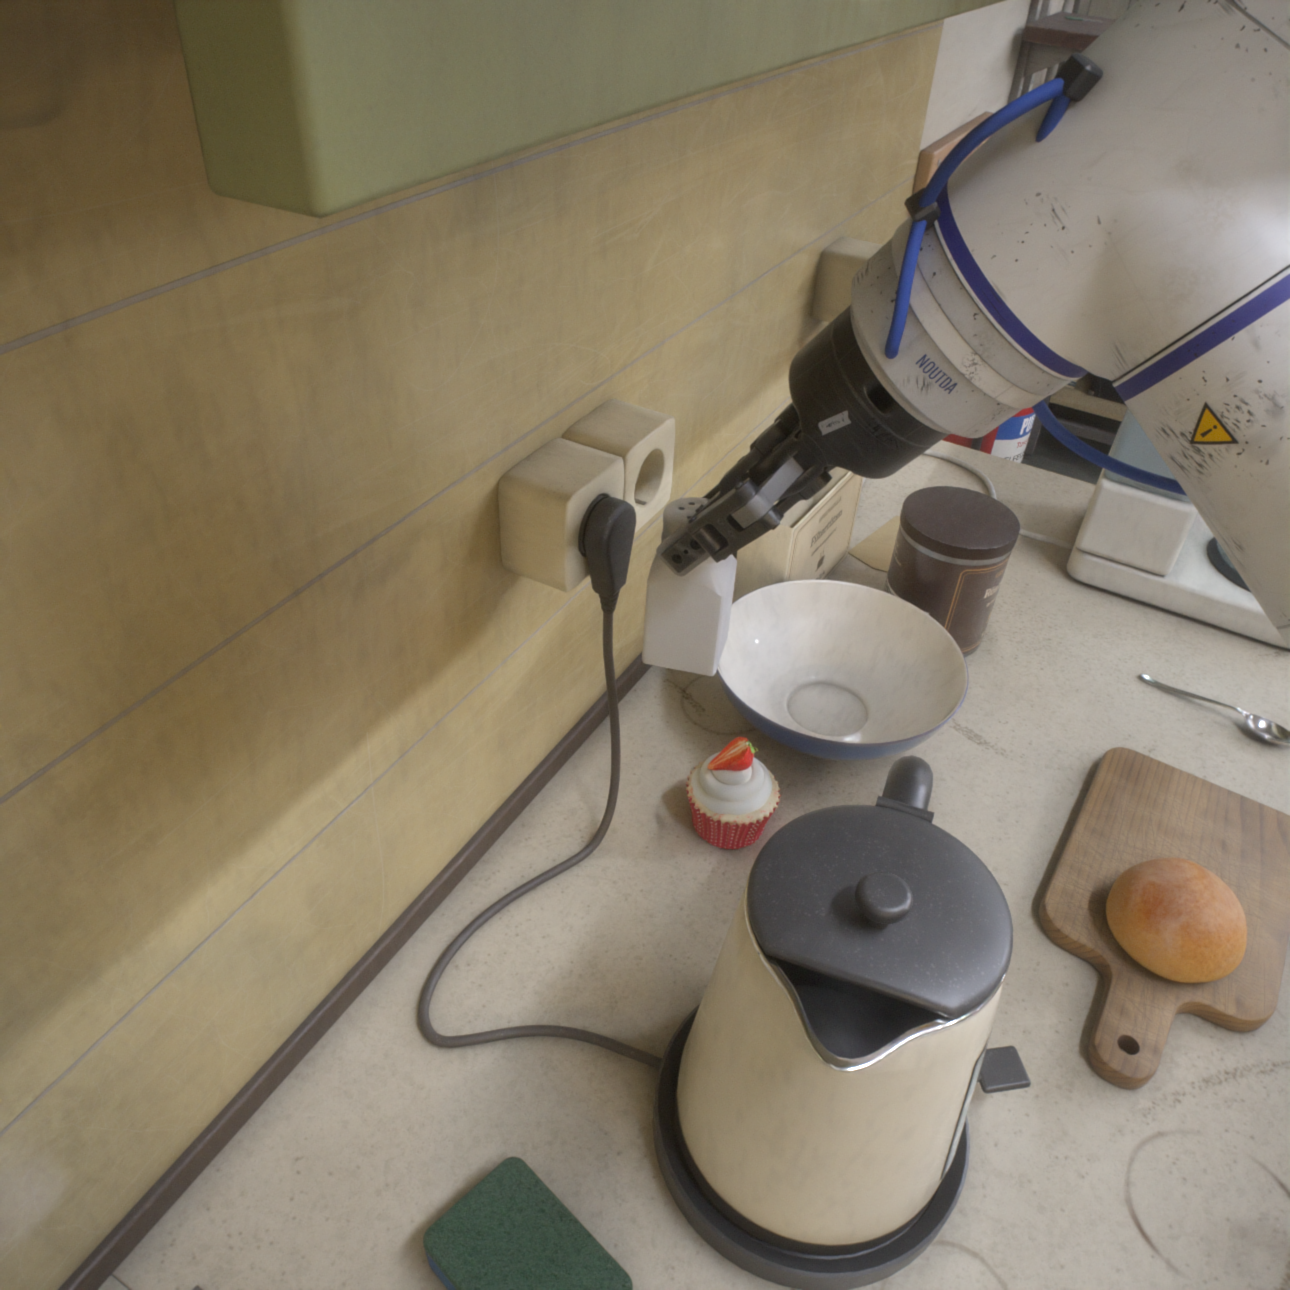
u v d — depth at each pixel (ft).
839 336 1.448
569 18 0.428
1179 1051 2.059
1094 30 4.267
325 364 1.390
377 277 1.418
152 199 1.069
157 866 1.440
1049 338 1.240
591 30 0.445
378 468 1.571
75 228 1.005
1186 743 2.790
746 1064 1.499
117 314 1.083
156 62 1.014
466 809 2.247
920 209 1.256
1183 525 3.073
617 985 2.126
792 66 2.377
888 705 2.777
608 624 2.094
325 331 1.367
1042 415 1.417
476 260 1.600
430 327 1.560
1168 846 2.425
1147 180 1.078
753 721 2.515
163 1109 1.644
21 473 1.049
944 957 1.366
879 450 1.484
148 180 1.057
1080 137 1.109
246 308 1.235
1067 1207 1.807
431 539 1.765
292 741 1.618
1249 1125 1.938
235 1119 1.812
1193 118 1.028
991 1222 1.782
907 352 1.332
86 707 1.232
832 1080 1.375
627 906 2.283
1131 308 1.150
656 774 2.603
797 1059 1.396
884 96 3.029
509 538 1.953
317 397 1.399
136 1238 1.662
